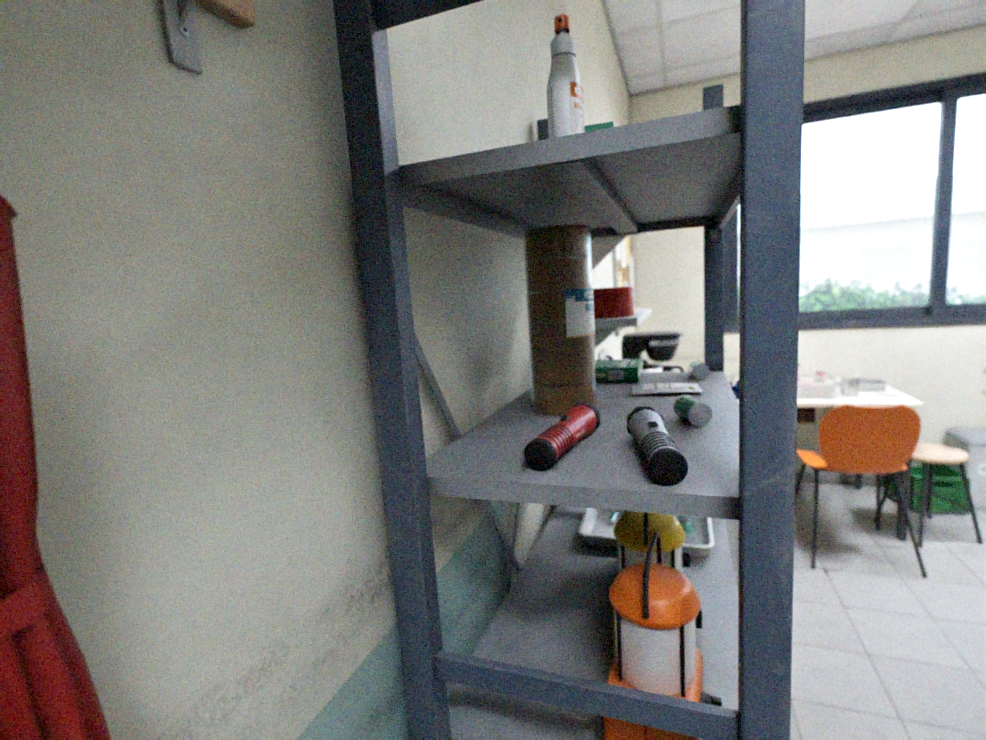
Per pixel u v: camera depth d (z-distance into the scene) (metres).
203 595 0.366
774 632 0.442
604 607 0.868
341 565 0.513
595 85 2.107
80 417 0.293
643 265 3.612
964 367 3.069
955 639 1.919
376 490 0.573
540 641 0.794
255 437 0.412
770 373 0.411
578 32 1.764
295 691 0.451
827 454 2.414
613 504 0.509
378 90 0.493
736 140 0.519
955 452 2.602
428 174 0.520
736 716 0.479
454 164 0.509
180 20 0.349
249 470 0.406
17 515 0.208
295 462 0.454
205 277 0.371
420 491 0.562
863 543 2.643
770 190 0.390
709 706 0.493
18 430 0.207
